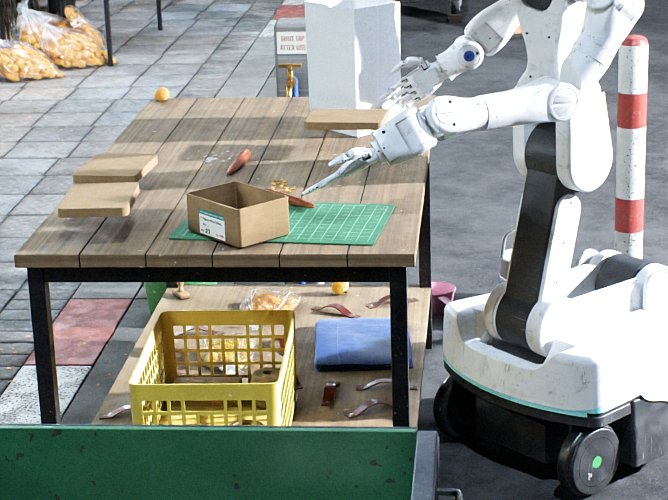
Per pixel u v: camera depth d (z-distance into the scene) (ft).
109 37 30.439
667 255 18.897
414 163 13.291
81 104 27.561
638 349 13.034
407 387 11.406
